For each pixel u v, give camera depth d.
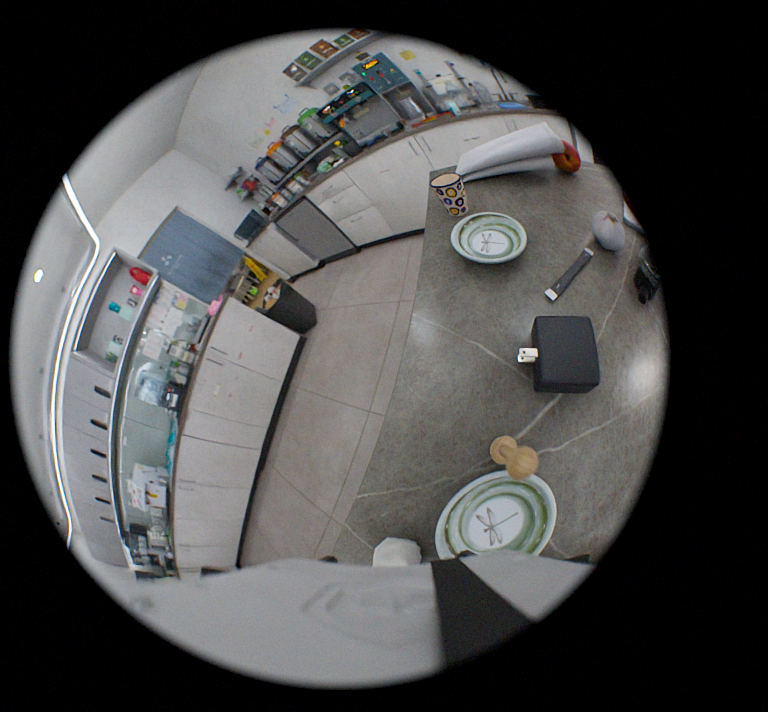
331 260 2.262
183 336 1.789
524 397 0.115
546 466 0.081
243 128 0.941
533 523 0.061
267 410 1.731
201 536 1.144
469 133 0.439
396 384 0.204
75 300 0.664
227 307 1.394
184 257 1.681
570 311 0.095
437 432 0.158
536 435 0.097
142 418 1.434
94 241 0.607
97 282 0.751
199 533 1.137
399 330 1.325
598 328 0.069
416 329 0.210
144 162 0.682
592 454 0.051
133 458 1.278
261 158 1.307
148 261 1.361
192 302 1.817
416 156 0.765
